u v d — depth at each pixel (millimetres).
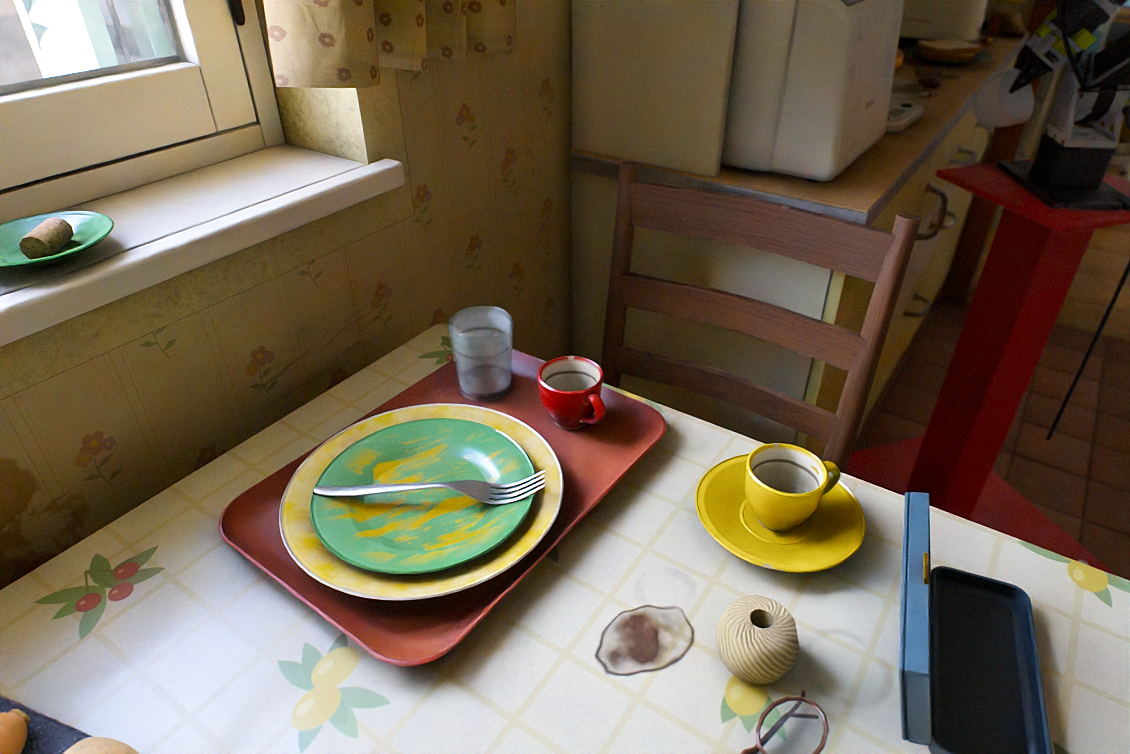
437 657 497
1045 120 3246
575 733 473
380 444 672
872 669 510
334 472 638
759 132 996
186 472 750
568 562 591
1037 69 1132
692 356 1200
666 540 610
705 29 938
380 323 916
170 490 663
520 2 944
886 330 858
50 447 629
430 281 969
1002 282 1287
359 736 472
